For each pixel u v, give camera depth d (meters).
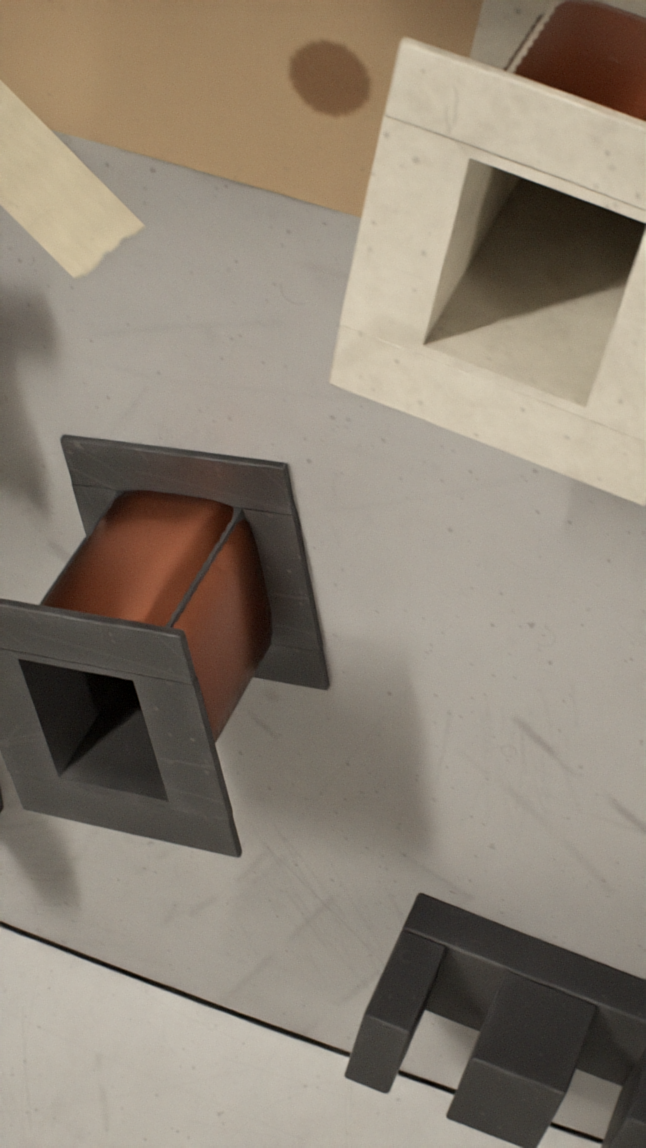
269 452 0.315
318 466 0.313
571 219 0.254
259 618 0.332
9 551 0.357
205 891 0.412
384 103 0.259
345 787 0.368
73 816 0.331
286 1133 0.423
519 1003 0.368
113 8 0.263
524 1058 0.360
